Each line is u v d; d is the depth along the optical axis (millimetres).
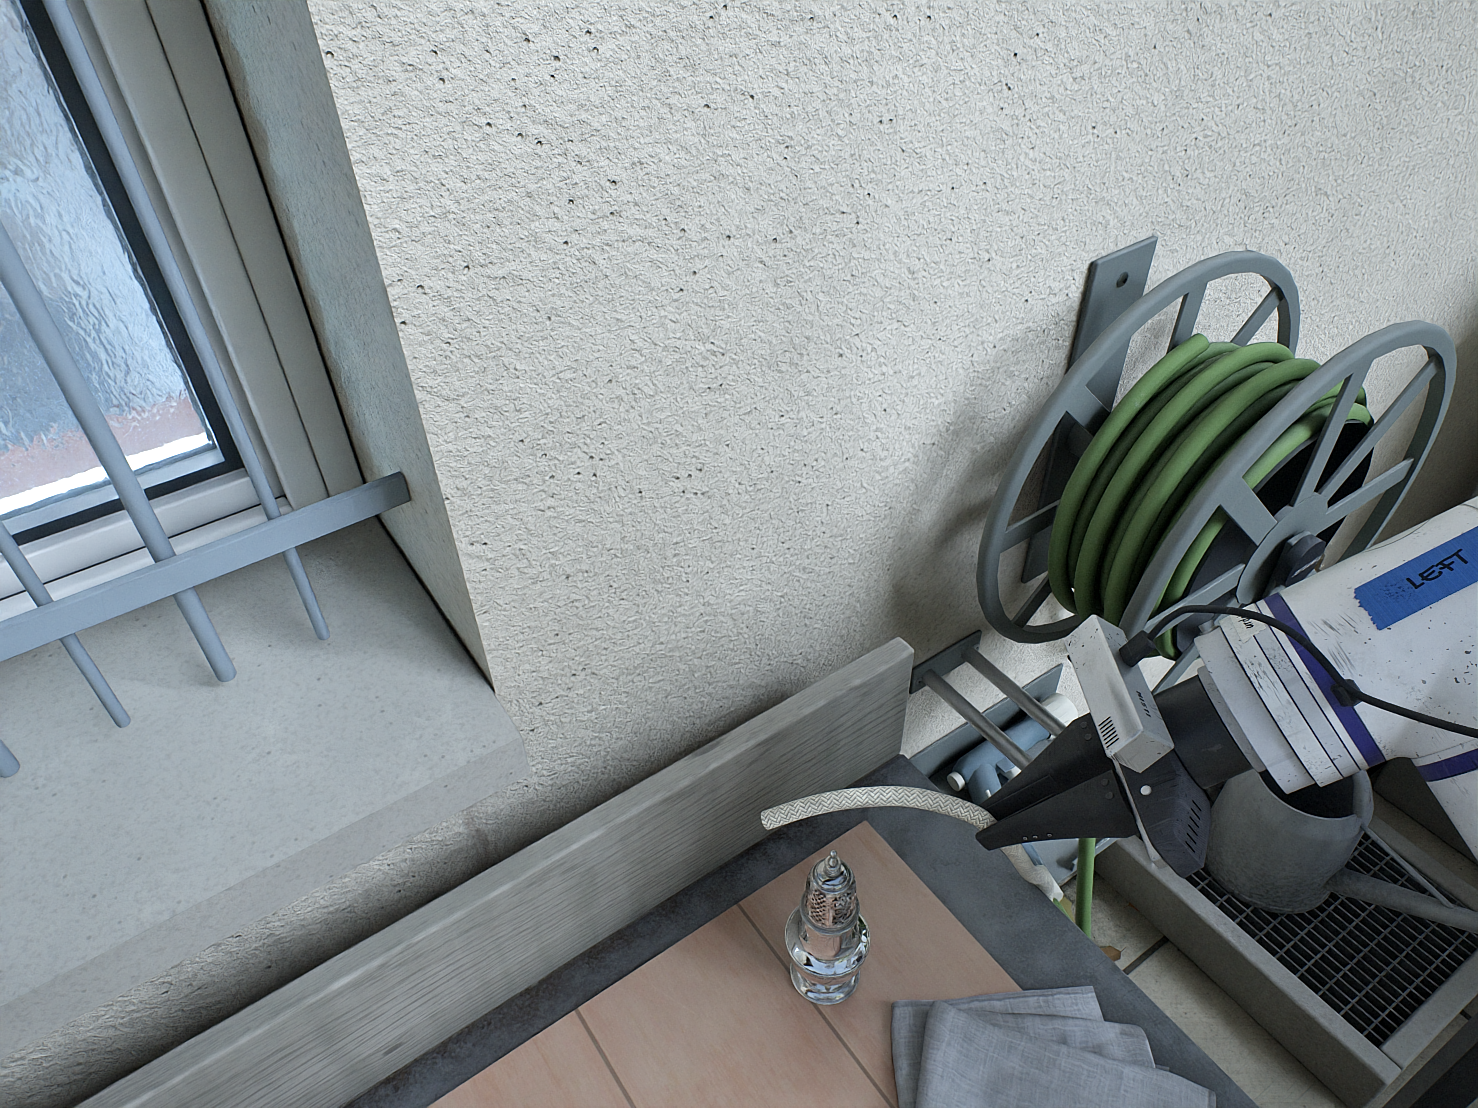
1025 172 715
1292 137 882
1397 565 533
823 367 705
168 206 618
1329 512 837
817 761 827
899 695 846
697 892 815
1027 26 642
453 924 666
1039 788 639
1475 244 1234
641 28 501
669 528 706
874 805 630
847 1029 732
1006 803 647
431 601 741
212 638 644
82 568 716
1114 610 815
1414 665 516
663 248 577
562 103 499
